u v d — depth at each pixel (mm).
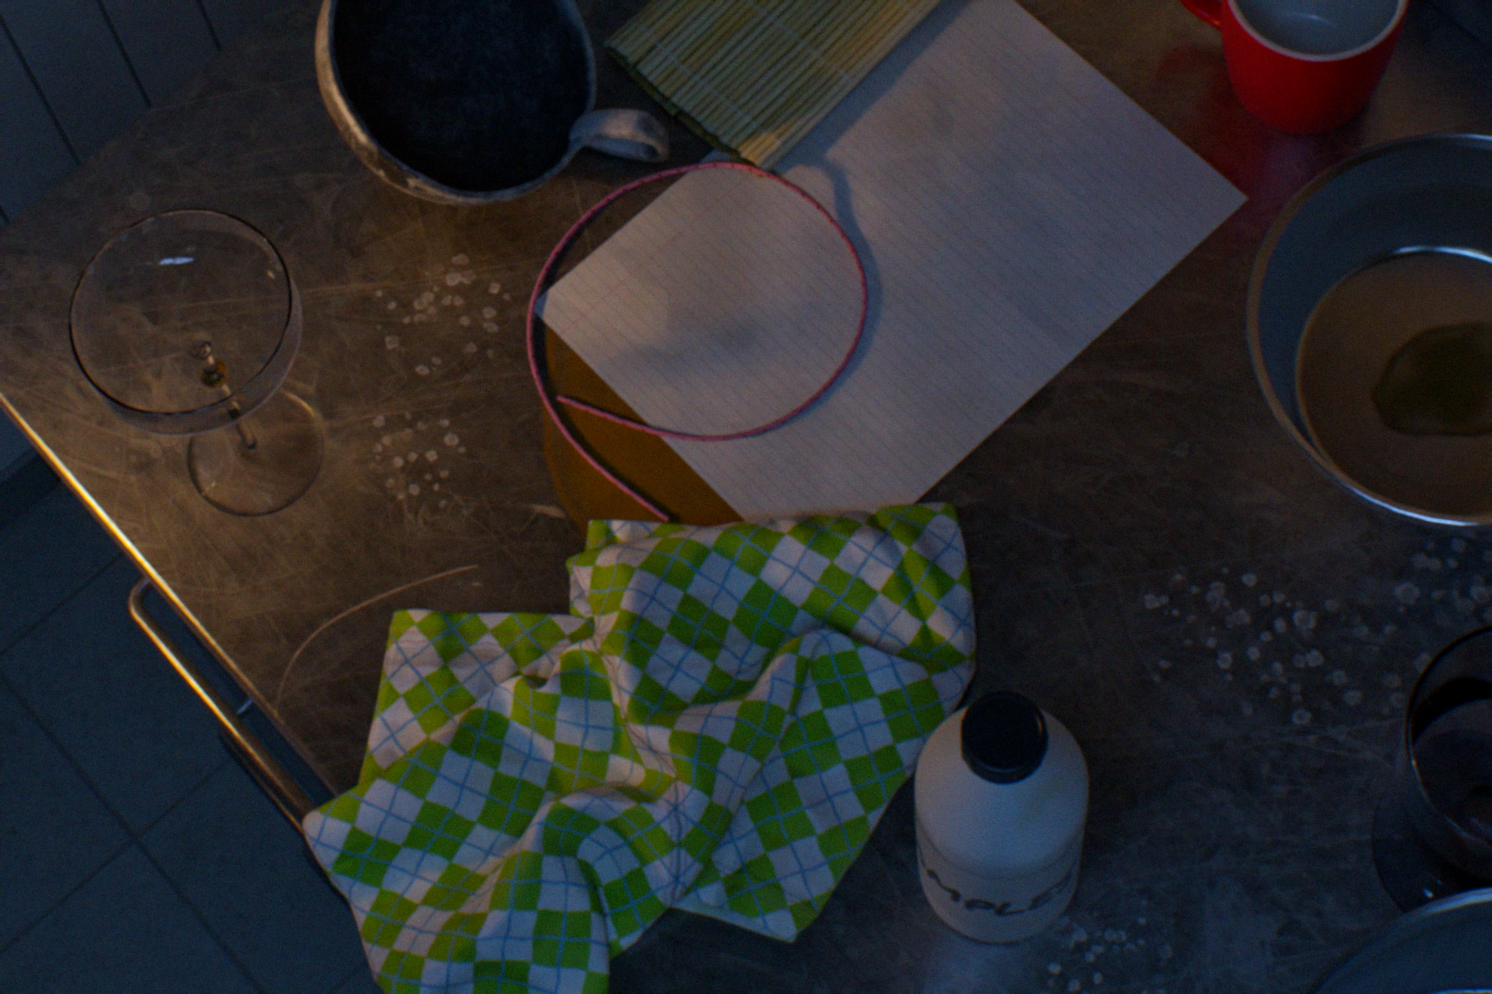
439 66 1551
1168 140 1485
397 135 1526
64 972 2271
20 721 2379
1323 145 1471
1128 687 1354
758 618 1385
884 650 1375
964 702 1364
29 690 2391
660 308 1486
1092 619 1373
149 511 1477
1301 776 1321
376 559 1446
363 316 1511
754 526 1397
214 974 2252
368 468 1470
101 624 2409
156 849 2309
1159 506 1394
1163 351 1432
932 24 1539
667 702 1343
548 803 1324
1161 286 1449
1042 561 1391
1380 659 1340
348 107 1452
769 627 1385
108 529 1487
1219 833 1314
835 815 1345
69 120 2153
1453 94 1473
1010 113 1507
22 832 2332
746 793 1357
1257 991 1277
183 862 2300
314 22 1602
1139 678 1355
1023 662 1368
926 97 1519
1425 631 1343
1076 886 1314
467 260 1517
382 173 1469
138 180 1571
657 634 1360
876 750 1357
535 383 1478
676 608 1372
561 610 1418
